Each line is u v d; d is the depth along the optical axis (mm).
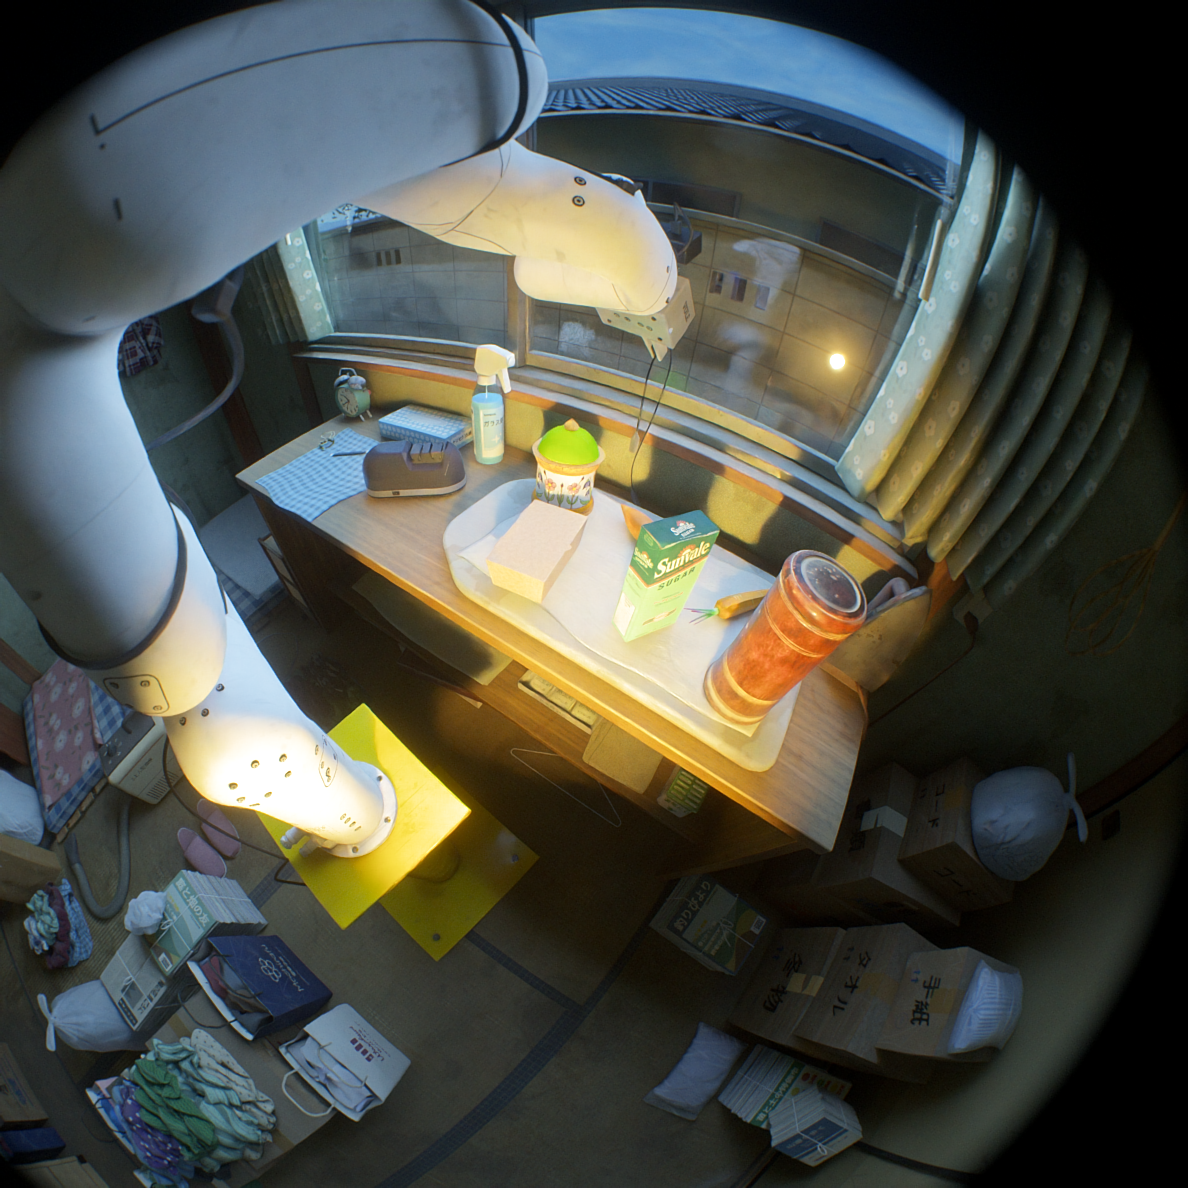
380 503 778
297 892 1003
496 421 762
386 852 453
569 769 1220
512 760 1240
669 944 913
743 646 408
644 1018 798
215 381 1481
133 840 1033
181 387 1363
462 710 1338
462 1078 717
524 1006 840
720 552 644
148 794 1047
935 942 579
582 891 1017
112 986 583
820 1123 311
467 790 1189
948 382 251
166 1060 383
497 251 182
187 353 1279
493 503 714
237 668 244
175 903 736
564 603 578
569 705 1071
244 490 2000
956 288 144
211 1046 488
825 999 518
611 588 594
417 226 155
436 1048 769
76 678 1299
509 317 674
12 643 1132
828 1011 480
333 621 1500
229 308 76
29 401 62
